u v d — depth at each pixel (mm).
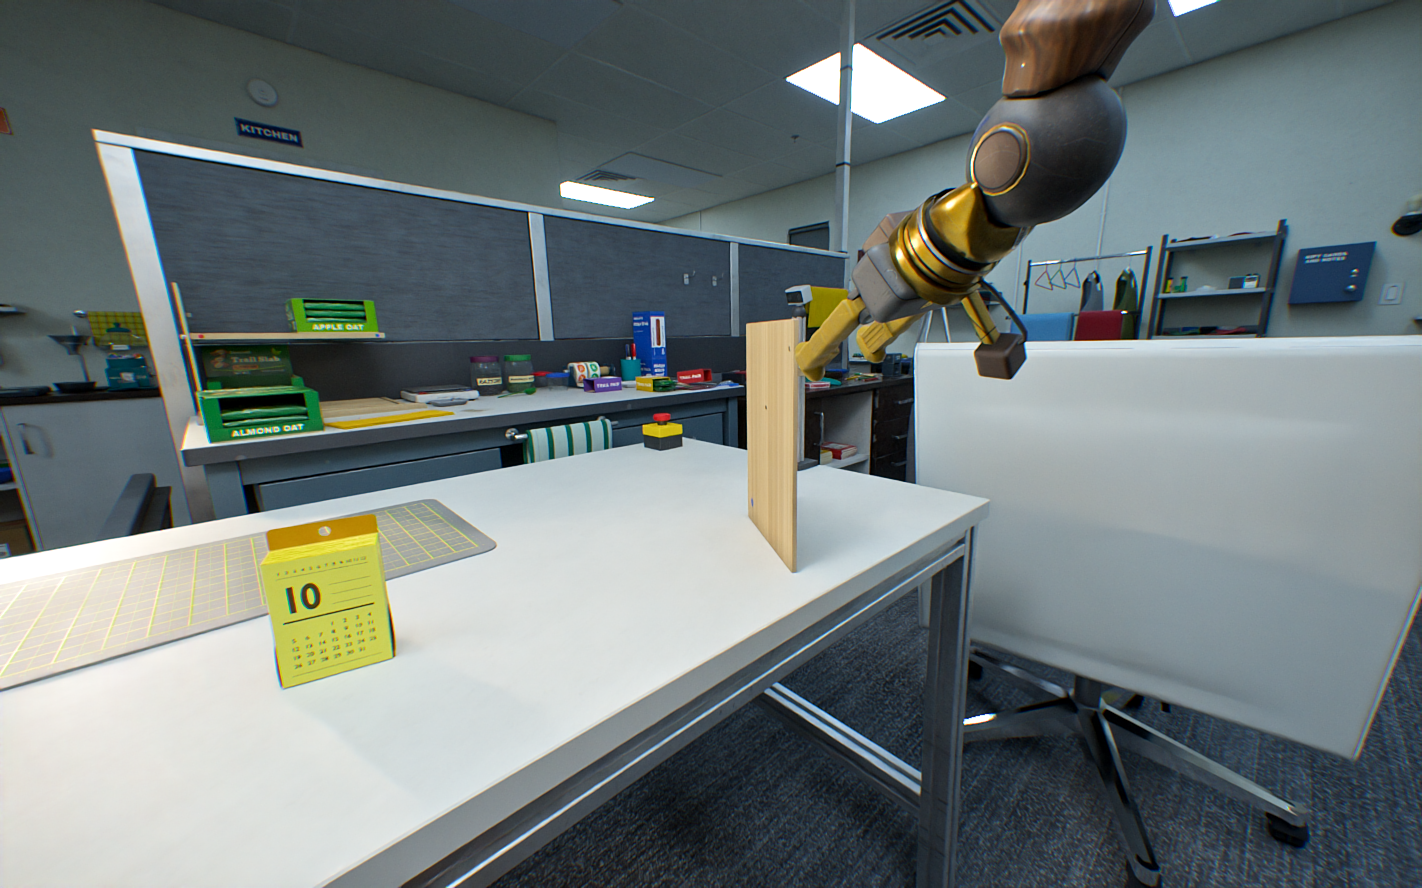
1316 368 678
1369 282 3235
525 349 1762
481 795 316
